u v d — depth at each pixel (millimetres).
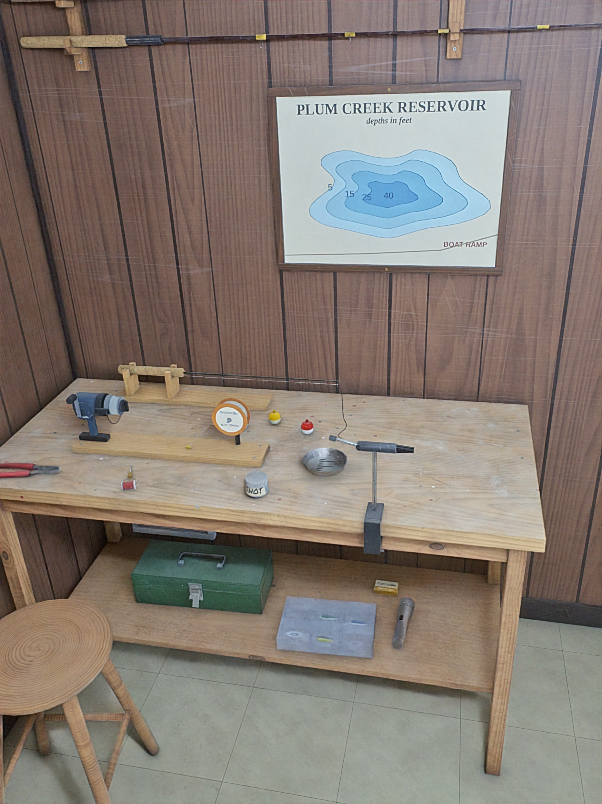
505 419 1941
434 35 1660
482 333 1963
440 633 2067
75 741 1589
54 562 2265
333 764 1939
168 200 1975
